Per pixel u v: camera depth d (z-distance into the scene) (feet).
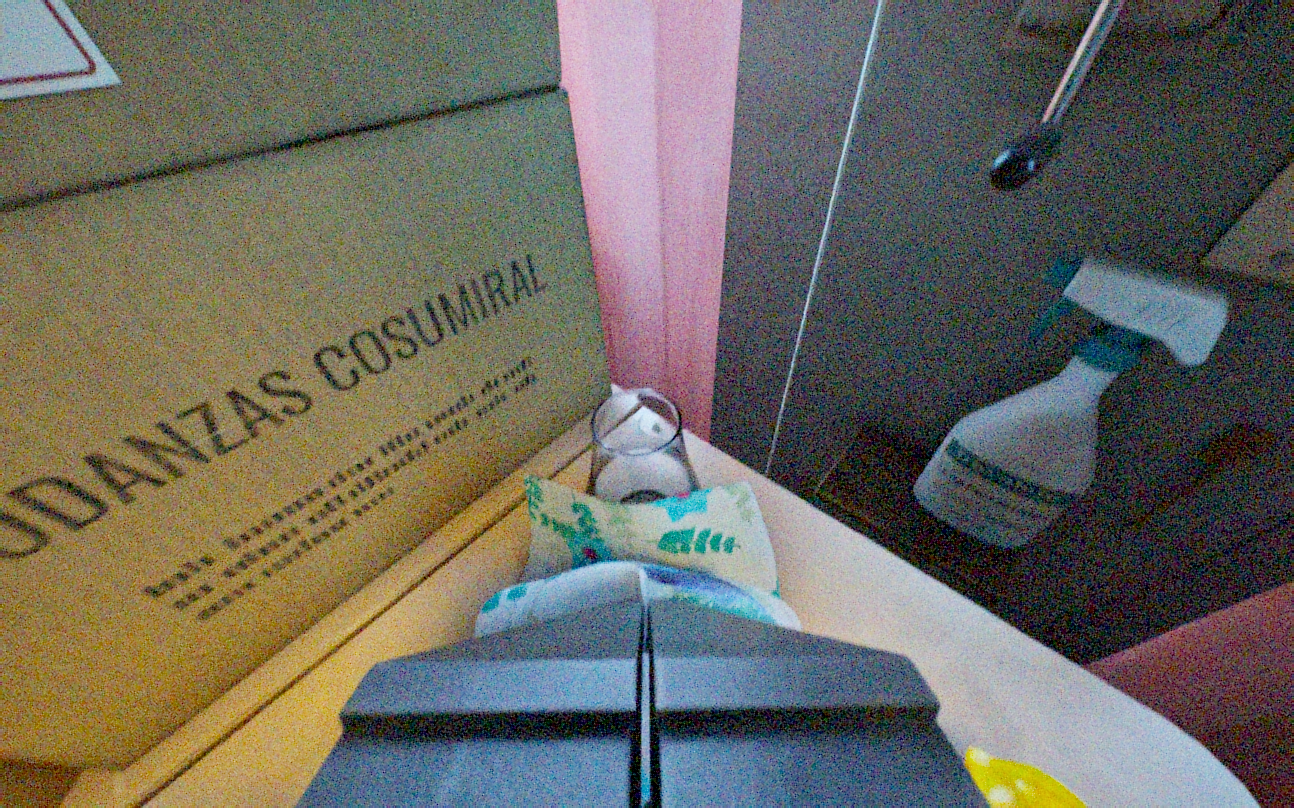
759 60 1.327
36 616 0.527
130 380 0.498
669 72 0.906
